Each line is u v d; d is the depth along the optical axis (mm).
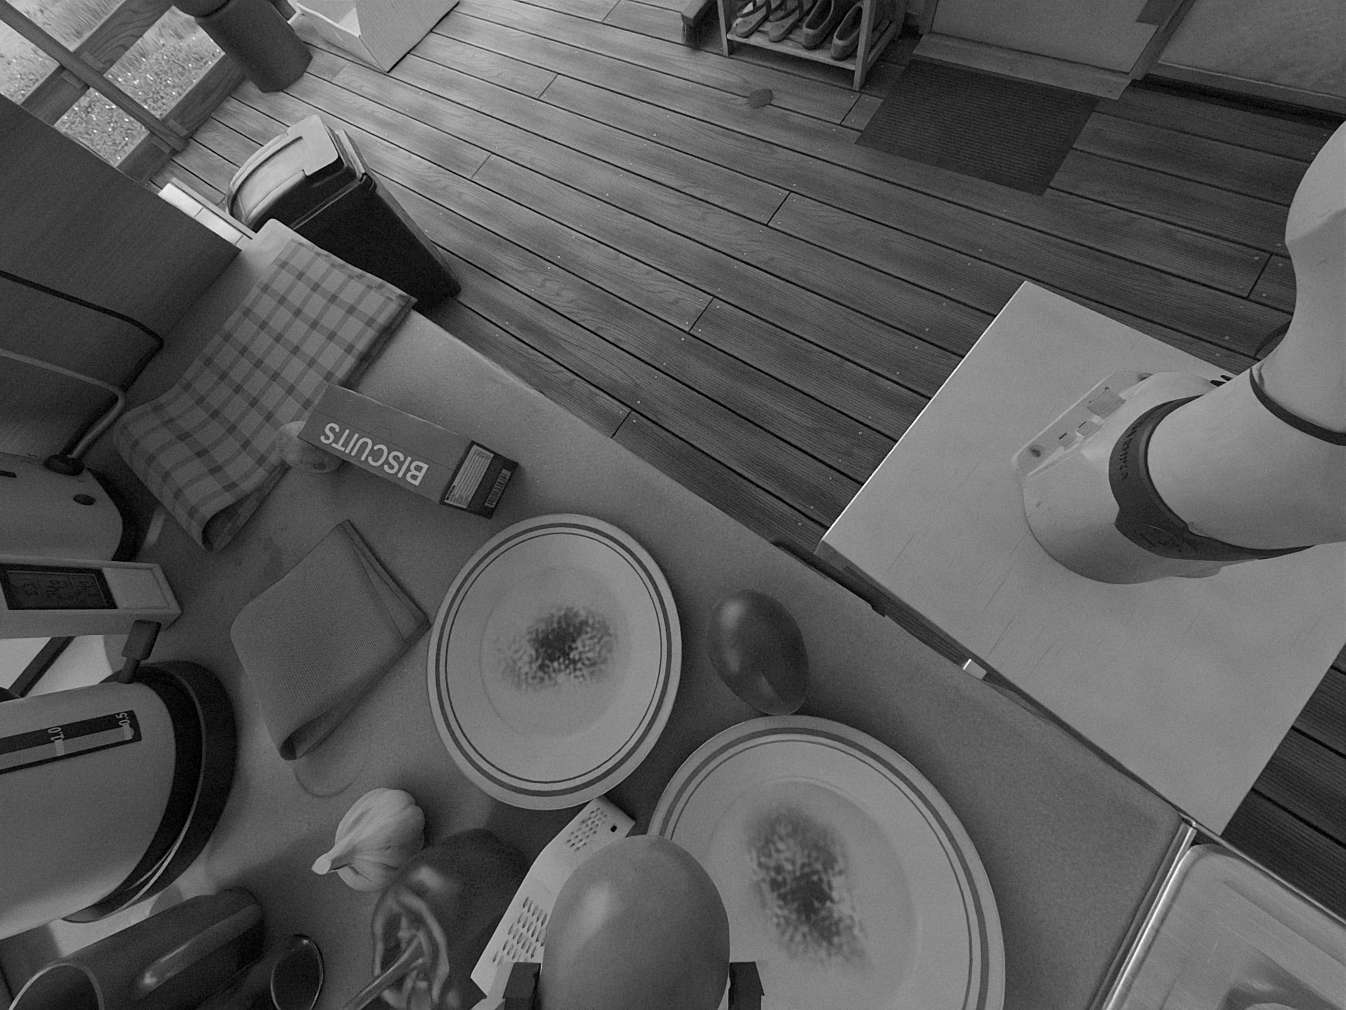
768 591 318
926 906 250
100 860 302
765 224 1436
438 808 323
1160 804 247
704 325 1379
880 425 1189
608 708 313
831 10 1446
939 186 1344
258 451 440
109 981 254
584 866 178
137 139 3408
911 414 1180
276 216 1169
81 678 419
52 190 424
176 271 515
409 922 250
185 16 3806
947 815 251
